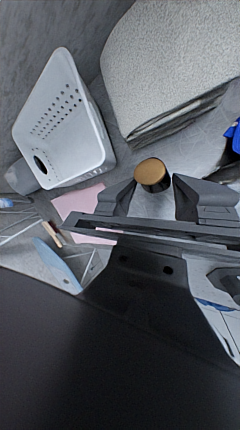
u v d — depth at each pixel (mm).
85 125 221
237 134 133
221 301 439
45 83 155
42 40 138
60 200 376
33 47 142
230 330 1036
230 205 55
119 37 112
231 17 84
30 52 146
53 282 1025
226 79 98
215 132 148
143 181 96
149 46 106
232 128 138
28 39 134
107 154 176
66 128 242
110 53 122
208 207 59
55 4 116
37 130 236
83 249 1438
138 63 114
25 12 116
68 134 248
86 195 309
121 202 116
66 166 295
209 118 144
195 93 108
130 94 128
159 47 104
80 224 85
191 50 97
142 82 119
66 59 131
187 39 95
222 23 86
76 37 141
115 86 133
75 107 199
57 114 207
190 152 169
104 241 370
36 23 124
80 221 84
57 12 120
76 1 116
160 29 99
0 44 134
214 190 59
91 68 178
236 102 129
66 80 156
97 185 274
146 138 174
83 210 347
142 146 192
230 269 355
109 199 80
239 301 320
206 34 90
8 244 798
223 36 88
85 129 224
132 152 206
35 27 127
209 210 58
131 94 127
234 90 126
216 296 439
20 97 197
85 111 208
